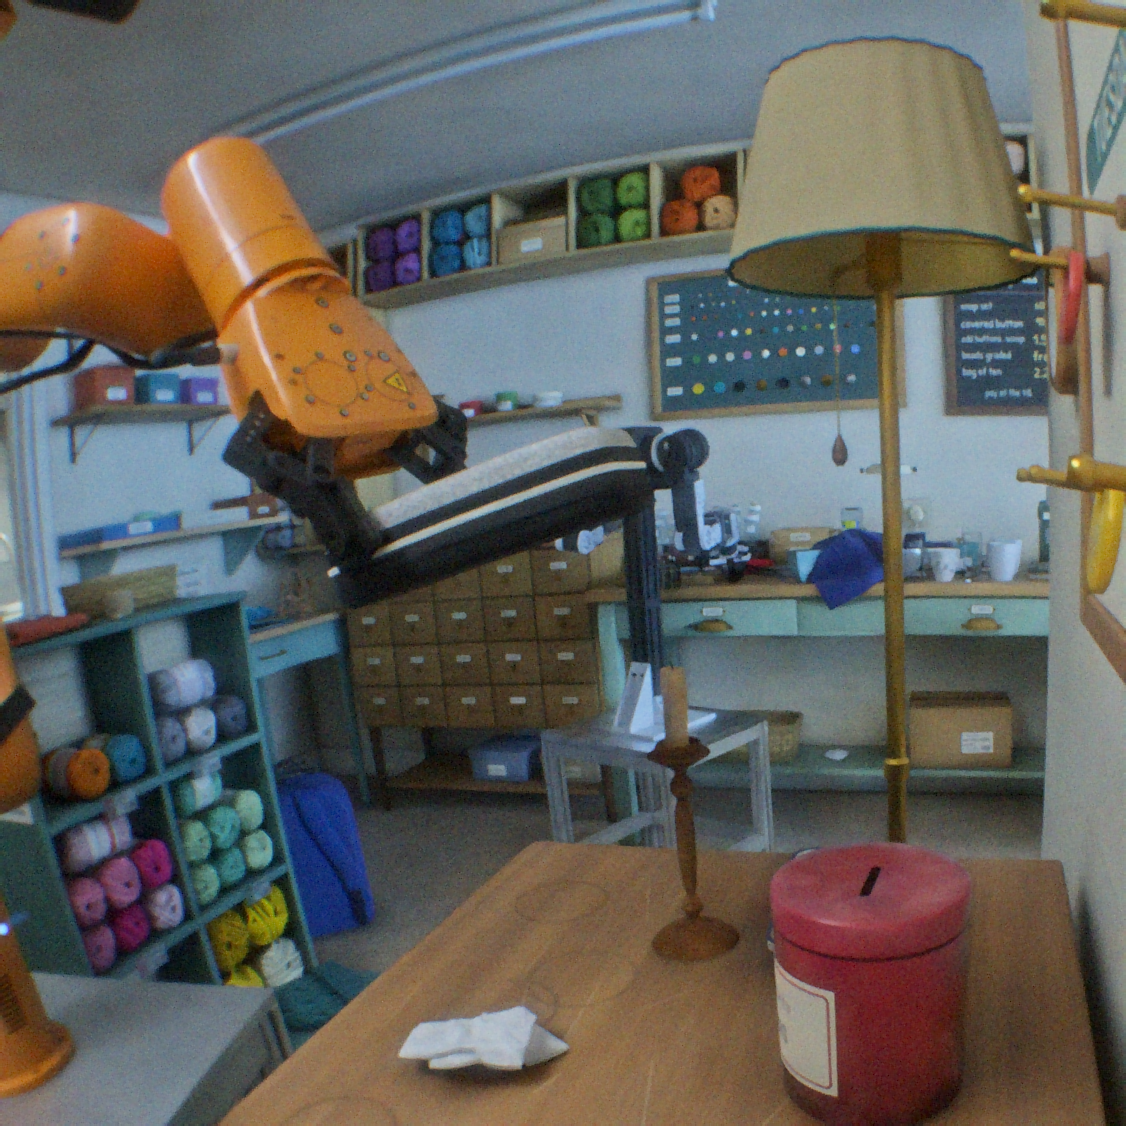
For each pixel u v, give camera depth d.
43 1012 0.594
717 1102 0.446
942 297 2.751
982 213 0.809
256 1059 0.702
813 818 3.014
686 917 0.619
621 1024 0.518
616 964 0.587
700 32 1.868
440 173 2.640
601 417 3.038
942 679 3.109
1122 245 0.364
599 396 3.003
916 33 1.912
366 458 0.438
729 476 3.030
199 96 1.615
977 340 2.765
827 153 0.791
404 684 2.973
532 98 2.156
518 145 2.510
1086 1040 0.484
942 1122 0.425
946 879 0.428
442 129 2.262
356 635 2.954
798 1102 0.437
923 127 0.784
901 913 0.397
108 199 2.032
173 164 1.964
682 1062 0.481
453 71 1.752
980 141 0.815
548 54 1.888
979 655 3.065
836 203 0.795
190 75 1.492
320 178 2.431
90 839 1.218
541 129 2.404
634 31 1.824
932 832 2.859
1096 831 0.659
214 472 2.879
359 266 2.768
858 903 0.408
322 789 2.143
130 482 2.469
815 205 0.801
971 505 2.931
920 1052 0.410
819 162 0.796
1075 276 0.395
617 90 2.184
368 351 0.415
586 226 2.632
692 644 3.217
